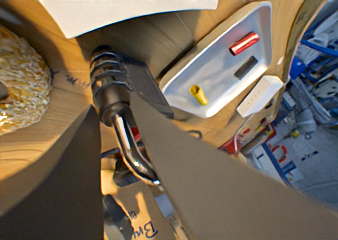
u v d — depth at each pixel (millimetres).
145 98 89
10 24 63
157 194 556
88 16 52
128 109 71
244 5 114
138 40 107
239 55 175
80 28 54
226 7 110
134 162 59
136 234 221
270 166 1087
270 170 1079
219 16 117
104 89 71
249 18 126
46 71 76
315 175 3348
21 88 71
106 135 188
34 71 68
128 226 149
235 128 520
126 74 91
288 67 305
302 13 159
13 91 71
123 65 96
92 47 91
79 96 119
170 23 106
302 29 190
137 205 277
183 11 101
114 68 79
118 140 65
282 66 285
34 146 130
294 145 3775
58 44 74
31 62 65
